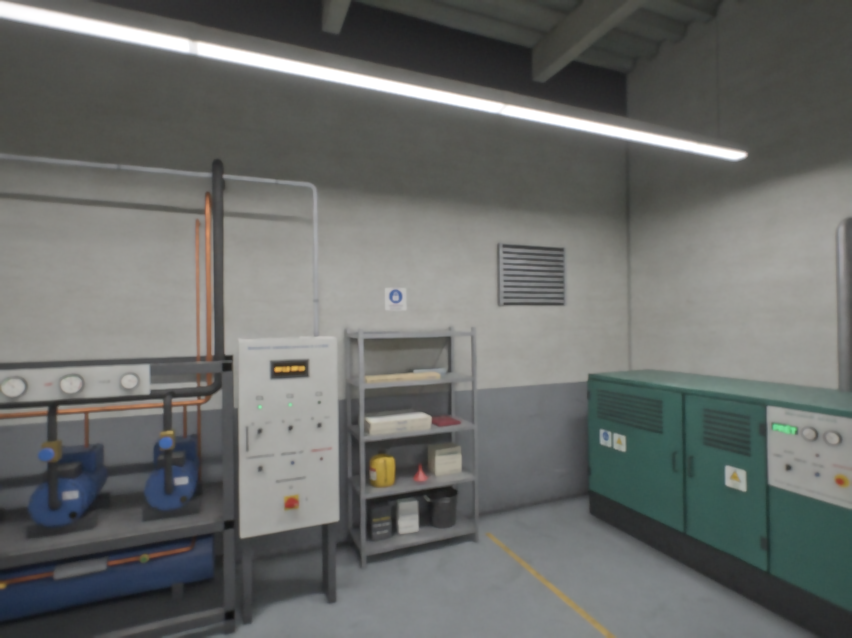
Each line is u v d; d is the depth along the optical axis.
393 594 3.085
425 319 4.134
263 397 2.800
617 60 4.909
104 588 2.642
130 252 3.253
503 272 4.415
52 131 3.084
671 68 4.572
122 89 3.242
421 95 2.322
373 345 3.943
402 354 4.045
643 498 3.727
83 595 2.606
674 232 4.557
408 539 3.613
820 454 2.605
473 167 4.339
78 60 3.143
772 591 2.849
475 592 3.097
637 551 3.621
